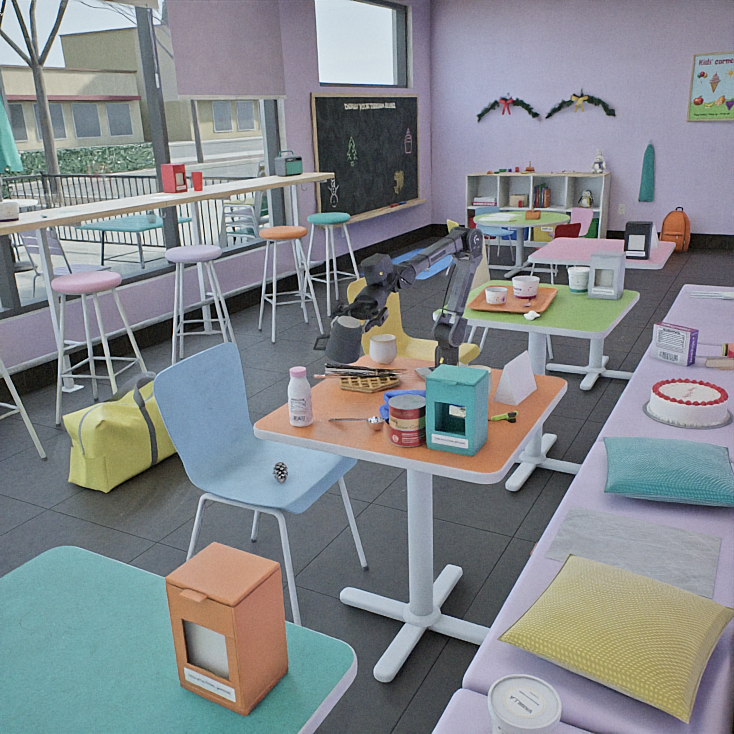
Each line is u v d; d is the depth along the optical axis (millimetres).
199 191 4957
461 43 8445
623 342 4927
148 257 8611
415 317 5707
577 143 8183
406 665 2127
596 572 1598
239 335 5403
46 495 3177
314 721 991
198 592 957
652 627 1419
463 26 8377
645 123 7803
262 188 5288
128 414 3255
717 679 1423
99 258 8652
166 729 977
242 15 5584
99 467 3130
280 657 1045
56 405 4186
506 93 8378
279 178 5770
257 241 6361
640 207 8079
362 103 7374
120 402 3387
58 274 5491
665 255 3861
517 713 1196
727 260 7306
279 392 4258
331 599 2426
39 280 7547
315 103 6641
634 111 7817
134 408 3276
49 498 3151
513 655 1500
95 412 3161
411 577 2213
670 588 1552
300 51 6379
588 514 2000
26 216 3916
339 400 2070
